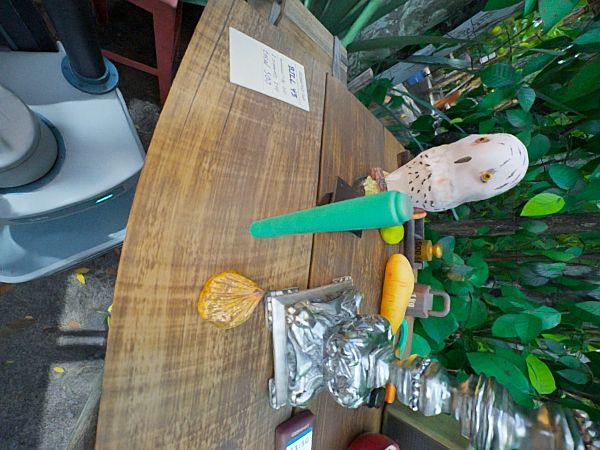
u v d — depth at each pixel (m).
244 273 0.164
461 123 0.968
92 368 0.581
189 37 0.847
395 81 1.224
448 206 0.183
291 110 0.205
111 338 0.104
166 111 0.131
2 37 0.214
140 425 0.107
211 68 0.152
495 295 0.773
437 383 0.097
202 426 0.130
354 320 0.165
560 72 0.642
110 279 0.644
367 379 0.130
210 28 0.152
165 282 0.127
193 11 0.859
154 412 0.113
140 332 0.114
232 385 0.148
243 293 0.142
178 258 0.134
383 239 0.291
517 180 0.130
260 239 0.175
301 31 0.521
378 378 0.126
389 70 1.193
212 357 0.141
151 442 0.109
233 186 0.162
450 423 0.241
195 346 0.135
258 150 0.178
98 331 0.603
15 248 0.357
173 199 0.133
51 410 0.501
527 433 0.066
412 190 0.198
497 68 0.525
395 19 0.712
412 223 0.327
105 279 0.634
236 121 0.166
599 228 0.516
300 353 0.151
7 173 0.202
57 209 0.272
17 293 0.484
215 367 0.142
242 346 0.157
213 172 0.152
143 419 0.109
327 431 0.212
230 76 0.162
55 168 0.264
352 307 0.185
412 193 0.199
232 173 0.162
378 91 1.086
